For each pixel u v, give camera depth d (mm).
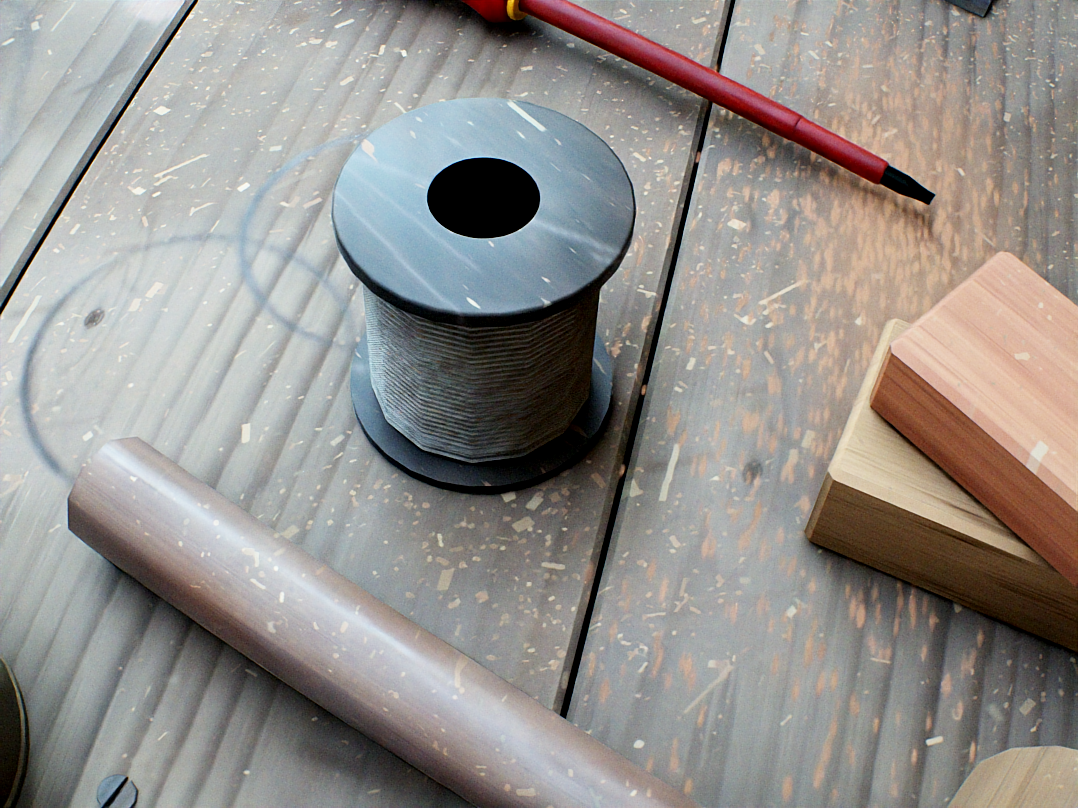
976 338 303
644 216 400
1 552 327
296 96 428
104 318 372
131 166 408
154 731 301
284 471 344
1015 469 288
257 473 343
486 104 324
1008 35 463
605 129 422
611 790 255
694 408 359
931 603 326
